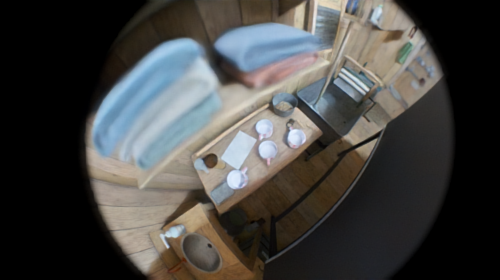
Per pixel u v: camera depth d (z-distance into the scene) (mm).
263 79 263
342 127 989
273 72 264
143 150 148
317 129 699
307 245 318
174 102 161
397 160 283
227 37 218
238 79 287
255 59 205
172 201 655
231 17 223
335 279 106
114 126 73
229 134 697
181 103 163
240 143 668
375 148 557
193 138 230
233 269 325
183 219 428
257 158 633
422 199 85
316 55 319
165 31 134
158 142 185
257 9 236
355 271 95
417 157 177
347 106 932
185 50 106
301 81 836
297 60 286
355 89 787
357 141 1477
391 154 349
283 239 1010
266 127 706
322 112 1060
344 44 370
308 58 314
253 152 647
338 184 1248
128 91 72
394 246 74
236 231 928
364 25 534
